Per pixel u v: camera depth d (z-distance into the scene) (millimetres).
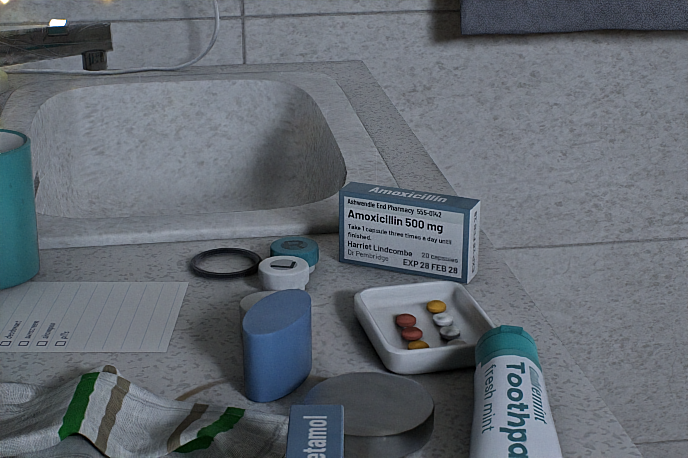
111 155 1243
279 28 1358
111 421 586
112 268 799
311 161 1176
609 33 1417
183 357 678
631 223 1513
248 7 1344
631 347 1579
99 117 1233
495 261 808
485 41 1399
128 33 1336
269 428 602
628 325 1566
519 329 622
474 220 763
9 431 579
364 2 1361
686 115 1470
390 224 780
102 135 1238
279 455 578
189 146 1257
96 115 1231
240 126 1259
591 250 1518
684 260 1543
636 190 1497
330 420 518
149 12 1330
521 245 1502
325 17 1362
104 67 1019
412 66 1397
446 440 593
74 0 1314
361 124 1091
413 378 654
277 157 1252
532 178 1471
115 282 776
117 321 722
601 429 603
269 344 617
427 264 778
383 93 1224
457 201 766
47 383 650
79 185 1219
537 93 1431
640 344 1580
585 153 1469
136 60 1348
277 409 623
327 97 1177
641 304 1558
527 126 1445
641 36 1424
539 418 565
